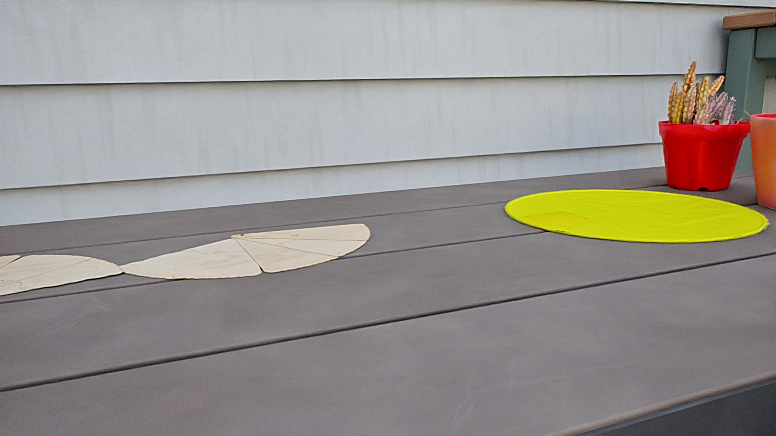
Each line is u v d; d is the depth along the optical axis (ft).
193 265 1.530
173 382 0.923
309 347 1.037
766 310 1.159
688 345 1.013
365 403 0.849
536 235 1.770
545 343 1.033
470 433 0.770
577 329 1.088
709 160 2.351
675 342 1.025
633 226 1.805
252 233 1.830
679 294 1.255
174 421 0.813
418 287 1.334
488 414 0.814
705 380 0.893
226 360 0.994
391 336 1.075
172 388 0.904
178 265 1.535
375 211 2.161
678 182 2.452
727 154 2.344
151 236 1.859
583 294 1.268
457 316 1.162
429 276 1.410
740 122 2.470
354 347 1.033
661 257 1.522
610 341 1.035
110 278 1.447
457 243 1.724
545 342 1.037
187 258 1.597
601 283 1.354
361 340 1.061
